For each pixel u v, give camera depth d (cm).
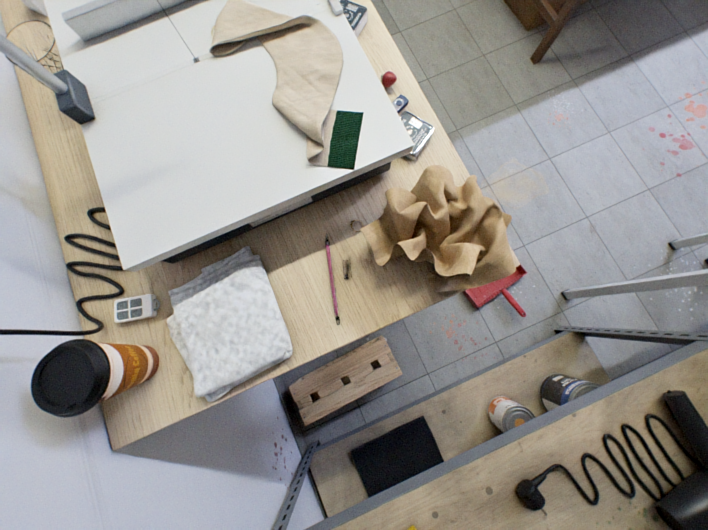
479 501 58.9
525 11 138.6
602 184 126.7
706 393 60.9
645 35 139.3
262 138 38.9
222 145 38.9
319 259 45.6
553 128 132.4
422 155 48.1
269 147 38.6
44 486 33.3
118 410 42.6
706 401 60.6
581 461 59.3
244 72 40.8
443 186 40.3
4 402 33.0
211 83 40.7
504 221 42.3
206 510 53.9
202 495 54.4
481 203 39.3
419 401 105.6
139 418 42.3
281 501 79.7
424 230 42.5
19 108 52.2
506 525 58.0
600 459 59.5
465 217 41.3
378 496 62.5
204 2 43.3
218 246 46.6
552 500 58.5
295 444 104.8
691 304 116.4
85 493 36.8
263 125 39.2
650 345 114.2
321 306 44.3
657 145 129.0
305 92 39.5
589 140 130.7
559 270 120.8
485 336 117.1
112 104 40.7
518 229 124.5
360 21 51.2
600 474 59.0
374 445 101.0
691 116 130.9
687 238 114.4
